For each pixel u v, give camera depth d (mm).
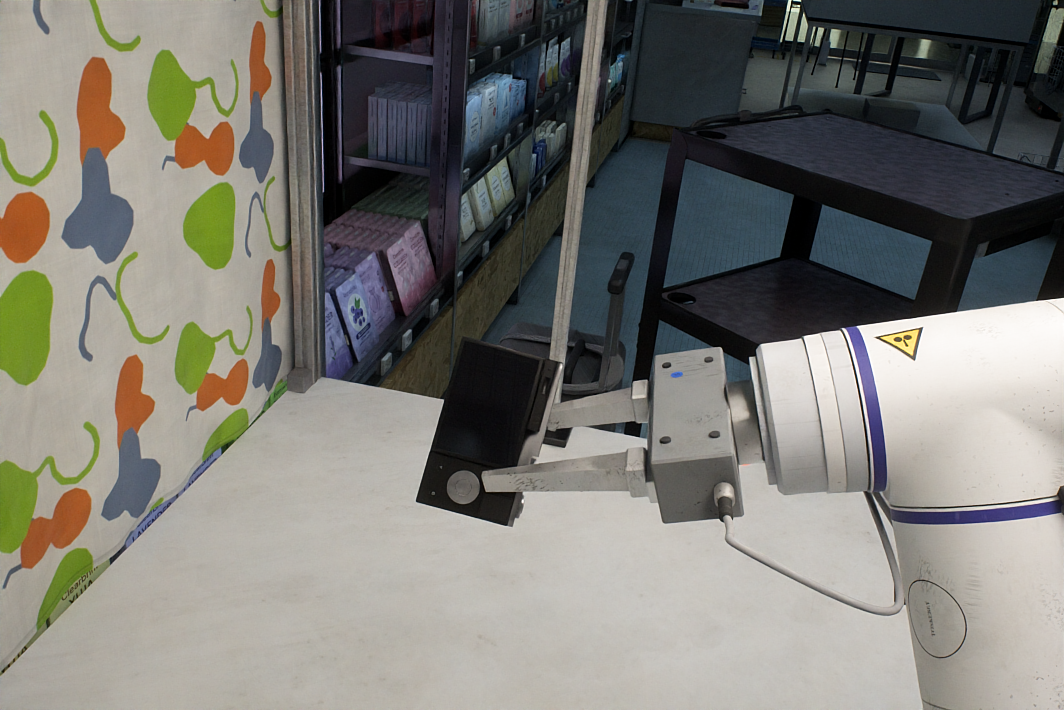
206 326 1129
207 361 1147
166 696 850
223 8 1033
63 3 798
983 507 498
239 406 1229
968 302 4144
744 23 6024
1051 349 499
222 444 1217
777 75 9431
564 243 1180
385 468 1204
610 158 5906
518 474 567
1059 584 490
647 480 528
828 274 2378
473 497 585
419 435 1282
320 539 1066
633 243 4478
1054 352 498
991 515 496
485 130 2872
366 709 857
